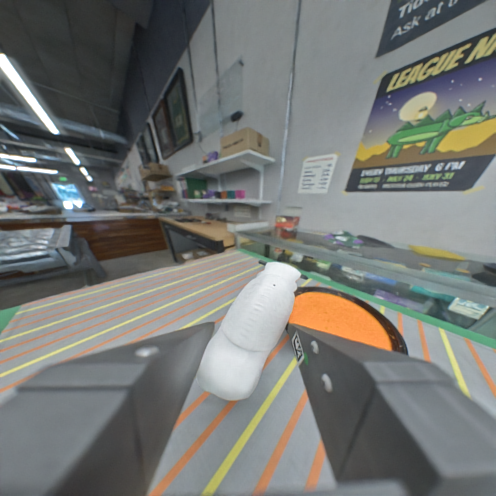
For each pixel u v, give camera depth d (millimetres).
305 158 907
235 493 109
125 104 3063
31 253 833
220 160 1055
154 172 2348
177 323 260
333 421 53
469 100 485
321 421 60
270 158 989
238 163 1097
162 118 2043
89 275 1669
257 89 978
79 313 274
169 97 1762
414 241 689
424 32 501
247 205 1427
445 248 629
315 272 1108
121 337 230
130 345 52
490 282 564
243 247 1716
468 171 529
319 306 263
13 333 230
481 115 479
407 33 524
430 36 497
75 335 230
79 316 267
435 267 655
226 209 1645
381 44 570
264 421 146
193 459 123
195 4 1098
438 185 586
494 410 160
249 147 888
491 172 500
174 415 58
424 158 588
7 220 1309
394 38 546
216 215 1915
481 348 232
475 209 546
